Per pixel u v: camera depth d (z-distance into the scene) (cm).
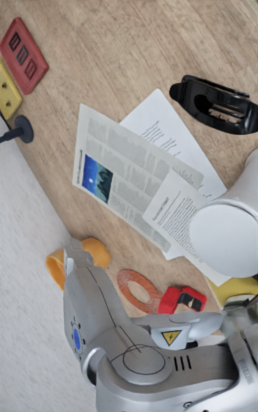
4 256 74.2
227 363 16.2
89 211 72.8
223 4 29.6
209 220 27.4
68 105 58.6
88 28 45.2
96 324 20.5
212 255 29.3
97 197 67.6
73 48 49.7
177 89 36.9
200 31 34.0
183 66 38.6
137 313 83.4
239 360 14.7
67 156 67.6
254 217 25.2
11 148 81.2
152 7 36.1
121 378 15.5
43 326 76.3
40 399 69.7
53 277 76.9
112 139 55.1
